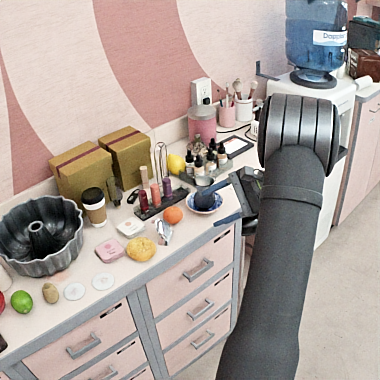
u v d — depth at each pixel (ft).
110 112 3.821
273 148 1.380
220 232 3.446
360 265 6.173
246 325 1.250
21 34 2.744
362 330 5.058
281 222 1.298
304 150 1.326
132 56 3.683
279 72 5.549
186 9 3.845
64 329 2.560
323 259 6.393
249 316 1.255
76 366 2.970
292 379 1.180
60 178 3.344
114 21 3.334
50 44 2.995
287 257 1.265
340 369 4.561
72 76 3.318
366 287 5.749
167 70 4.085
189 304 3.813
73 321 2.594
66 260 2.838
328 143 1.308
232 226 3.705
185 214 3.488
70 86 3.353
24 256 3.064
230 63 4.725
